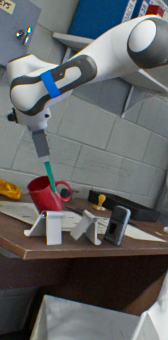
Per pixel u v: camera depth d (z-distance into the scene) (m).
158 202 3.154
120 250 1.495
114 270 2.147
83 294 2.203
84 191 2.451
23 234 1.251
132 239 1.735
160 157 3.044
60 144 2.184
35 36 1.861
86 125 2.305
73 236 1.425
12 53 1.676
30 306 2.340
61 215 1.290
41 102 1.098
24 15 1.670
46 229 1.231
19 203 1.671
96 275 2.186
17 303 2.247
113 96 2.424
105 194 2.541
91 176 2.464
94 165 2.458
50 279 2.148
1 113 1.831
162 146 3.024
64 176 2.276
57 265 2.163
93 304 2.171
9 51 1.662
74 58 1.034
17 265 1.926
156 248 1.719
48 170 1.302
